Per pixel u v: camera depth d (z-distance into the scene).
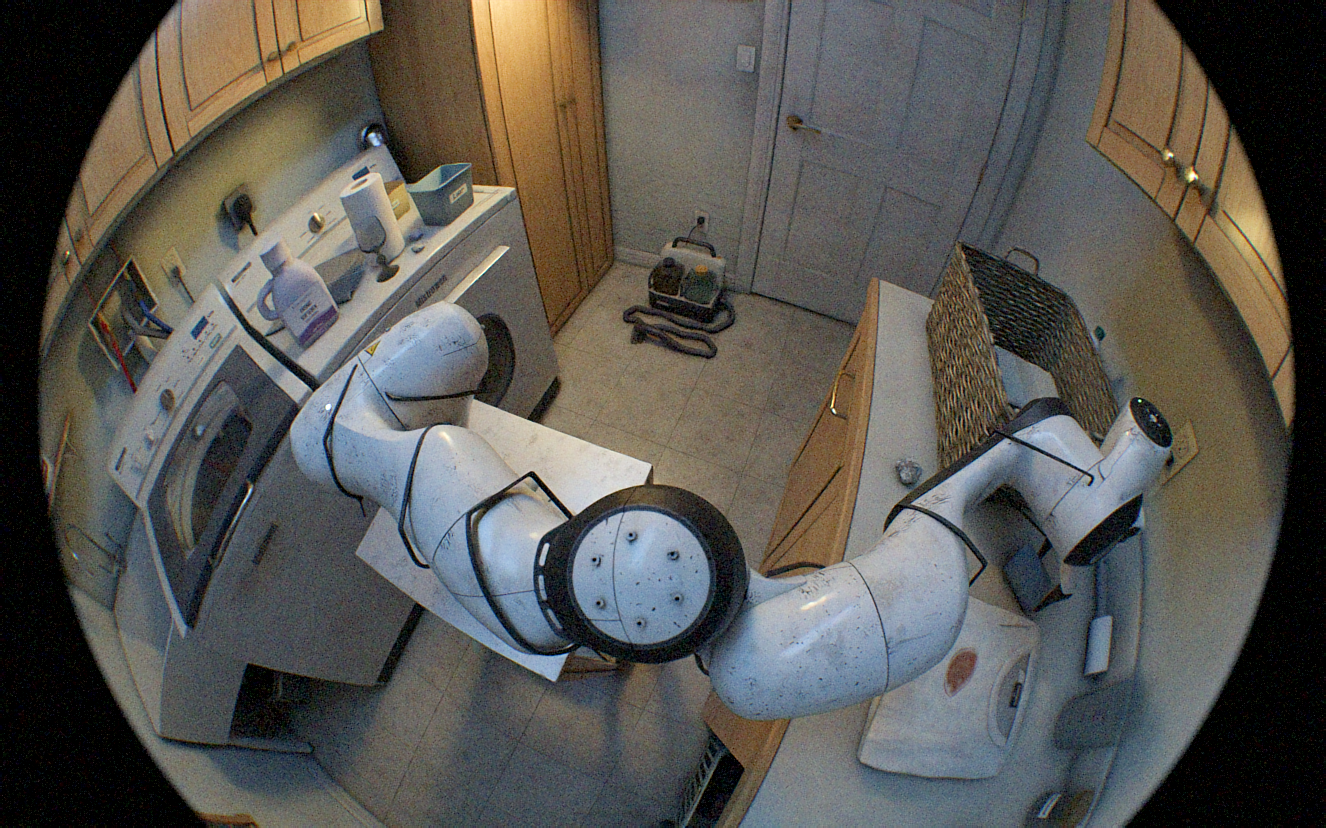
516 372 1.325
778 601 0.245
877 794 0.284
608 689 1.094
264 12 0.250
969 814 0.217
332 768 0.696
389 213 0.782
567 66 1.215
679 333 1.943
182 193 0.434
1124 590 0.319
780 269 1.964
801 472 1.136
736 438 1.647
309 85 0.711
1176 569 0.204
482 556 0.252
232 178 0.614
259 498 0.528
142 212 0.291
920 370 0.673
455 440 0.306
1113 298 0.544
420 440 0.292
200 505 0.604
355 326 0.720
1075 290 0.724
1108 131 0.255
